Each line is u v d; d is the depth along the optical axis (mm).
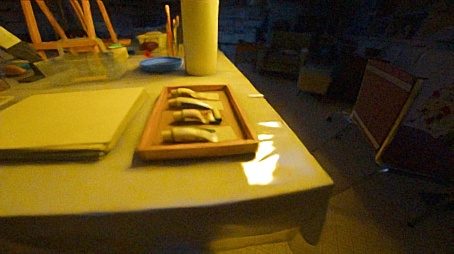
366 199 820
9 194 153
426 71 1210
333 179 951
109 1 6094
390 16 2013
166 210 160
